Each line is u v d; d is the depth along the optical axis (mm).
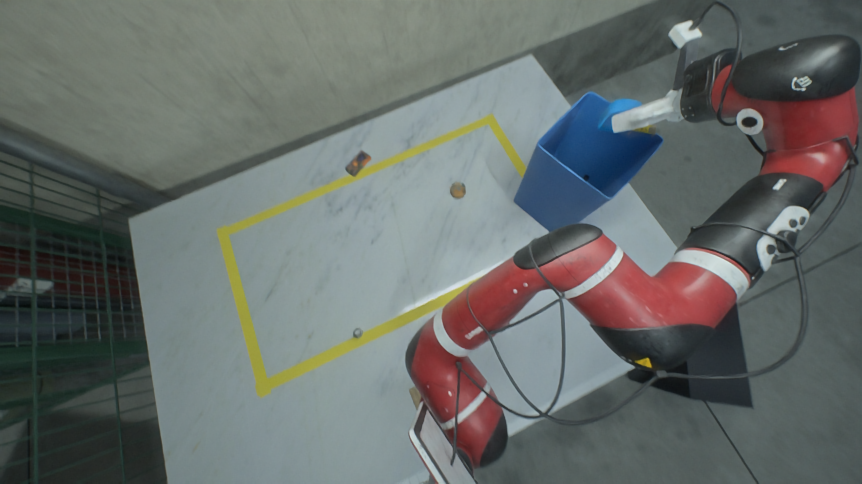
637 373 1494
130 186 1207
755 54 411
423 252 1049
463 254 1042
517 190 1011
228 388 939
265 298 1020
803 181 387
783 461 1437
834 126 381
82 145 1056
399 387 922
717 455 1453
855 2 2284
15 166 990
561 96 1227
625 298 347
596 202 735
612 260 354
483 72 1558
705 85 464
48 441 1577
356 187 1135
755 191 405
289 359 958
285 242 1079
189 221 1118
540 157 768
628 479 1437
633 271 356
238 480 864
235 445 891
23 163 1029
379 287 1017
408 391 918
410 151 1174
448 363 557
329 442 884
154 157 1214
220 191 1151
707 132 1992
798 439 1461
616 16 1601
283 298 1018
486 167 1141
